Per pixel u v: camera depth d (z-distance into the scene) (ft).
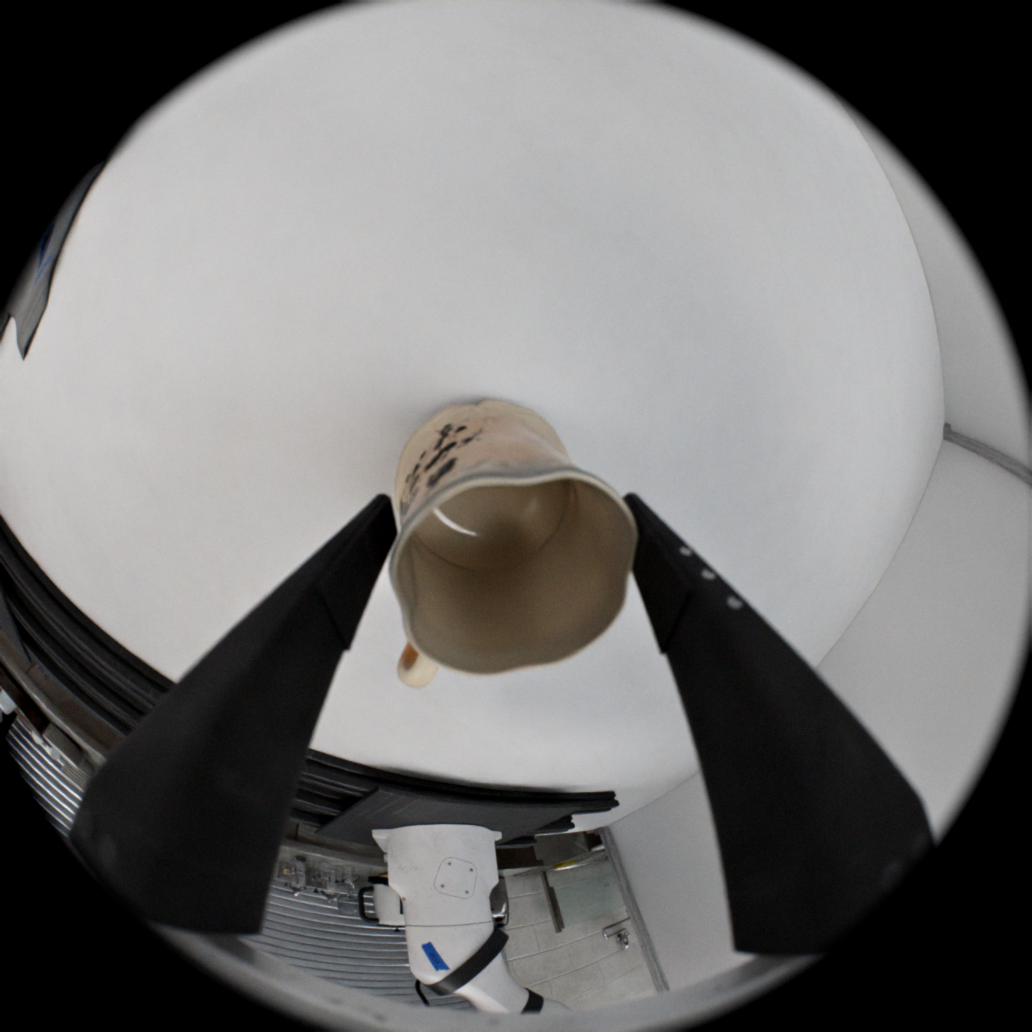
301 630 0.172
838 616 1.201
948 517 0.844
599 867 4.732
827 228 0.381
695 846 1.340
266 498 0.498
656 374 0.524
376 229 0.355
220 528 0.500
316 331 0.407
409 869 0.823
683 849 1.385
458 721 0.839
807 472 0.695
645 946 0.881
